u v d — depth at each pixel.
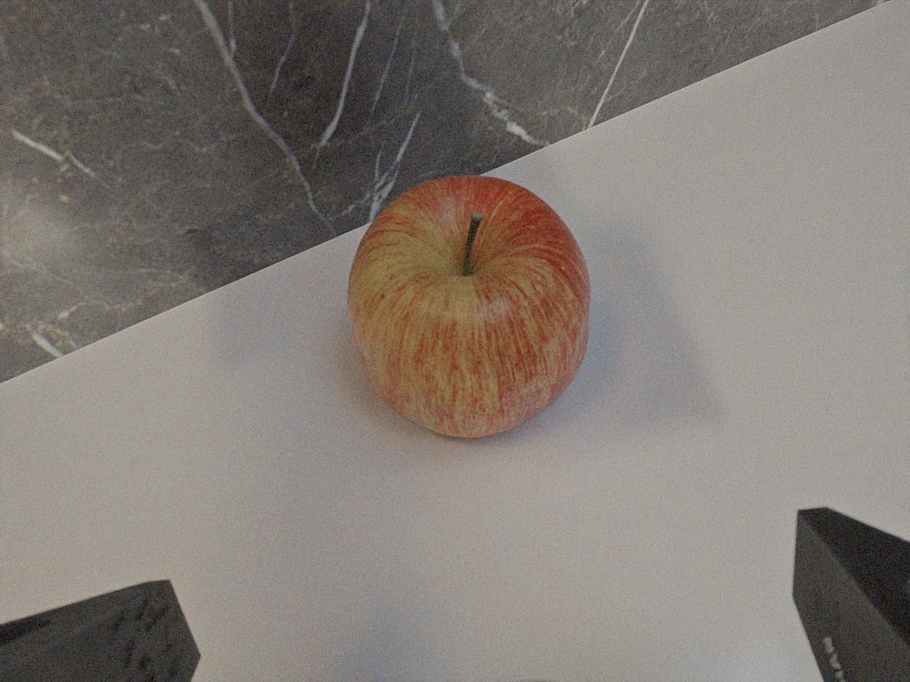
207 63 0.191
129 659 0.086
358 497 0.194
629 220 0.248
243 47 0.192
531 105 0.259
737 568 0.170
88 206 0.204
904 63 0.286
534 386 0.165
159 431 0.215
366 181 0.248
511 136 0.266
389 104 0.229
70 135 0.187
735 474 0.185
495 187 0.175
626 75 0.271
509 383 0.160
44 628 0.077
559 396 0.187
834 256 0.227
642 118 0.283
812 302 0.217
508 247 0.166
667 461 0.189
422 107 0.236
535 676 0.160
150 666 0.090
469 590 0.174
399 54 0.217
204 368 0.229
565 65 0.253
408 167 0.252
